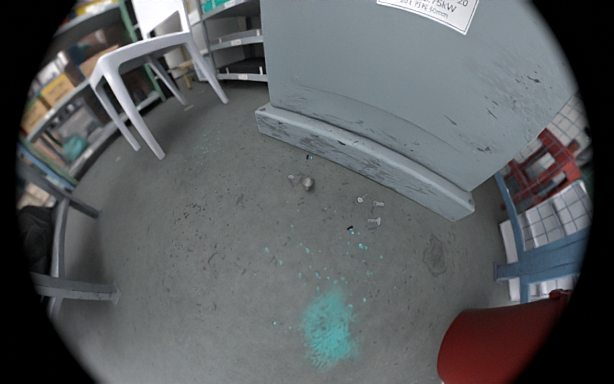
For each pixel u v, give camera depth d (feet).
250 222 1.045
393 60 0.582
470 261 0.776
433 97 0.596
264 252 0.924
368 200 1.189
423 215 1.100
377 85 0.759
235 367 0.417
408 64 0.550
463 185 0.829
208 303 0.664
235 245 0.934
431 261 0.849
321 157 1.460
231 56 2.638
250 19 2.148
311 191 1.226
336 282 0.819
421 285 0.748
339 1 0.431
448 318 0.532
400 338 0.534
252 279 0.808
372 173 1.236
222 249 0.905
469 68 0.339
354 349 0.533
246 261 0.876
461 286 0.663
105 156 1.524
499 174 1.016
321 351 0.538
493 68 0.236
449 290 0.673
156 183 1.196
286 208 1.128
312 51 0.772
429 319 0.573
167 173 1.285
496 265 0.650
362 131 1.111
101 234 0.696
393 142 1.019
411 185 1.067
